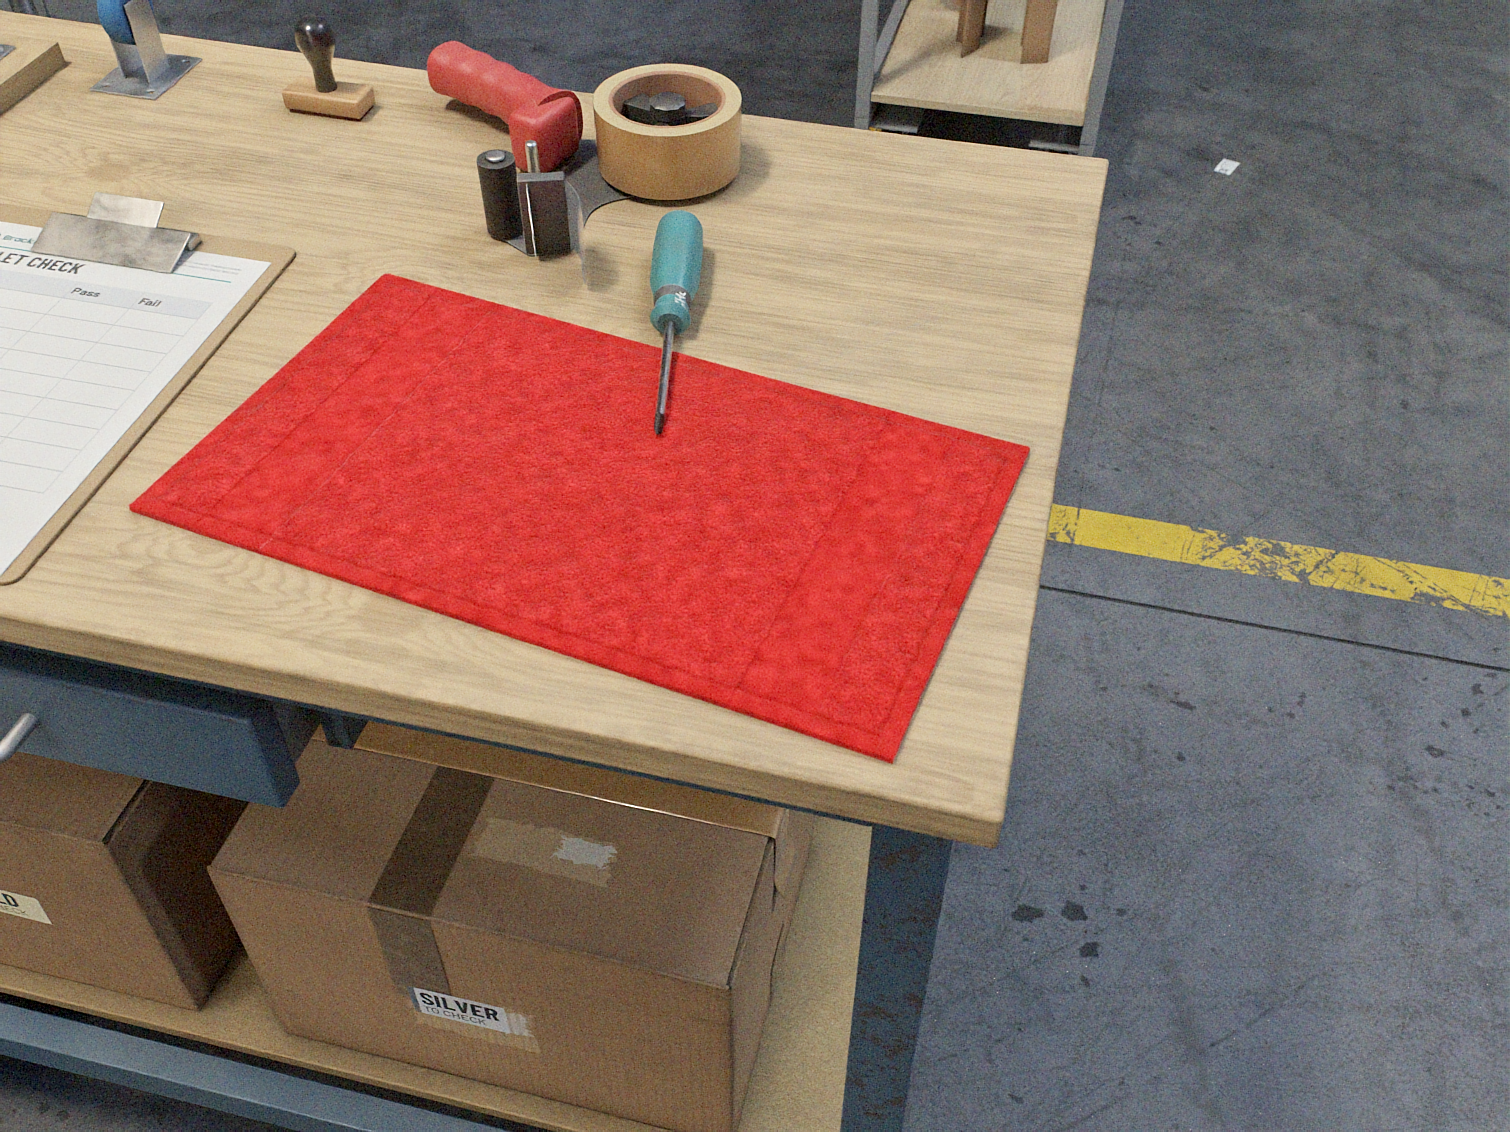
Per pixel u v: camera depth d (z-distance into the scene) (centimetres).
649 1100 113.2
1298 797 167.2
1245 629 185.9
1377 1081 143.2
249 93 109.3
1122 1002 148.7
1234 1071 143.7
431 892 102.2
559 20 311.4
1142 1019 147.4
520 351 86.1
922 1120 139.7
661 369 83.5
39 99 108.2
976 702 67.4
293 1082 120.9
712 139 96.1
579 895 102.1
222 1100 121.1
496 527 75.1
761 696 67.0
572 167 101.9
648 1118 115.7
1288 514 201.5
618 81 100.1
